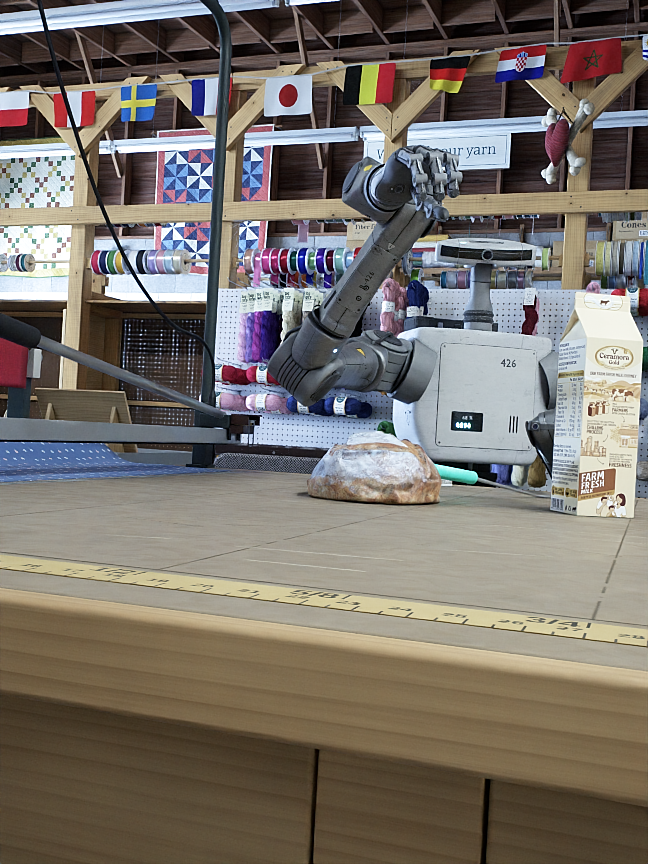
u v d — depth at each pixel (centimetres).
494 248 197.1
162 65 1071.1
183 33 1026.8
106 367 137.1
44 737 48.2
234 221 464.6
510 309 419.5
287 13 974.0
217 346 466.4
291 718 37.6
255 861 44.2
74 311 494.6
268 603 43.8
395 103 439.5
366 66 438.7
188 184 1042.5
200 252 1039.1
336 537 73.2
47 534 65.0
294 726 37.6
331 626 39.4
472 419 197.3
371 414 439.6
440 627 40.5
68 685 41.0
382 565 58.8
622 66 402.8
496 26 961.2
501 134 934.7
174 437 156.6
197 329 516.4
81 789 47.4
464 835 41.1
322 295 442.0
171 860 45.7
